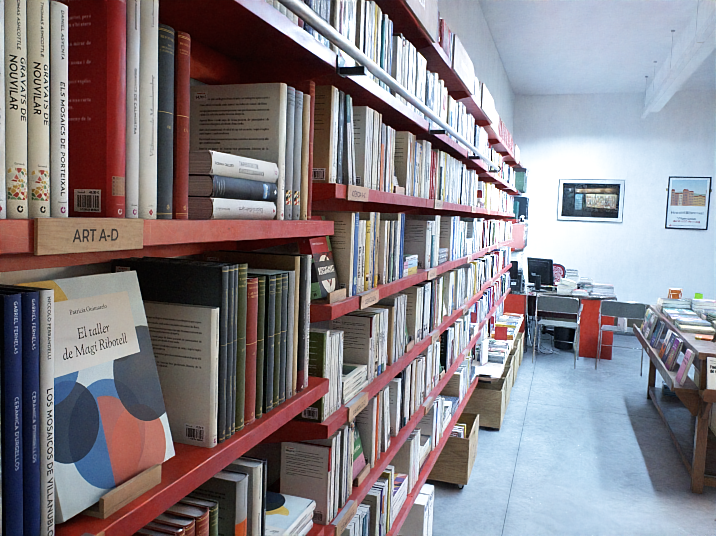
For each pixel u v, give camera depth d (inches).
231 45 54.26
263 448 71.47
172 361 41.58
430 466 113.38
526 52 269.05
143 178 33.04
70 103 30.95
